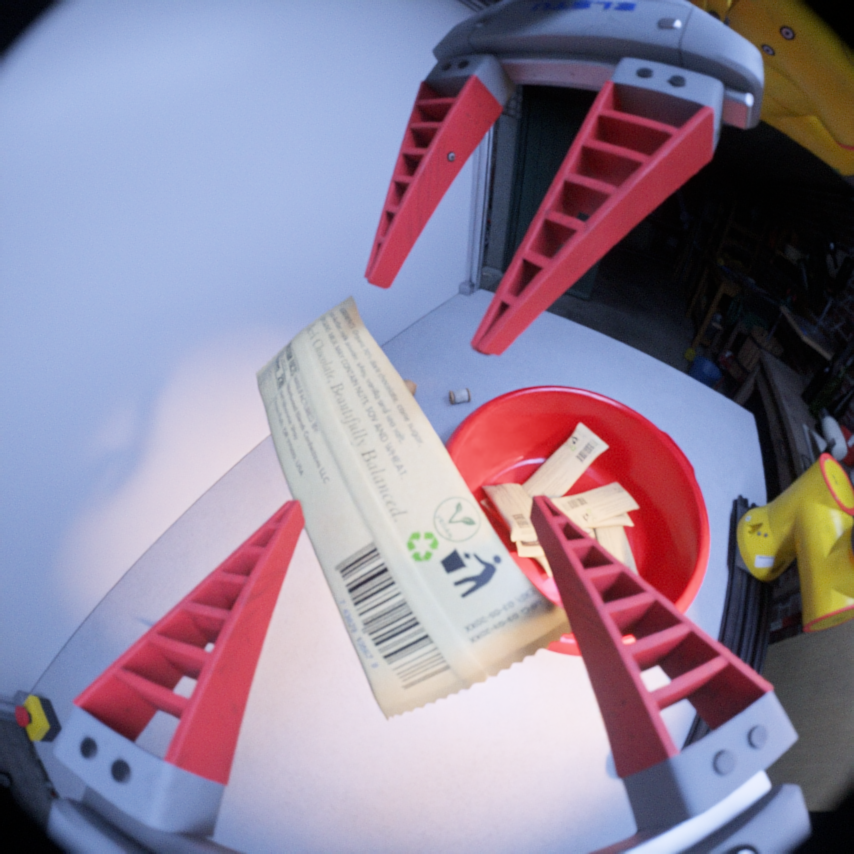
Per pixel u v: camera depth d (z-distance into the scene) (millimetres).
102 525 318
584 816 165
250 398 519
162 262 286
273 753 235
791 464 668
